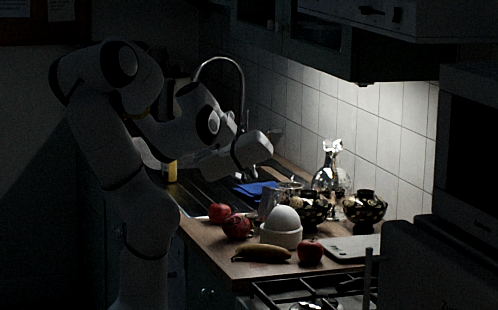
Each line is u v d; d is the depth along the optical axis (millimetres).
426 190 2955
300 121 3803
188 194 3470
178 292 3277
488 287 1518
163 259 2446
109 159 2334
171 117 4359
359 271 2760
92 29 4739
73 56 2352
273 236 2908
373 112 3244
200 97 2685
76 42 4708
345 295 2609
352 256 2821
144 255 2411
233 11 3492
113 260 4231
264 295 2580
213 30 4693
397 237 1775
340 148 3196
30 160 4783
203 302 3045
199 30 4890
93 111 2297
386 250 1816
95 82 2324
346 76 2694
